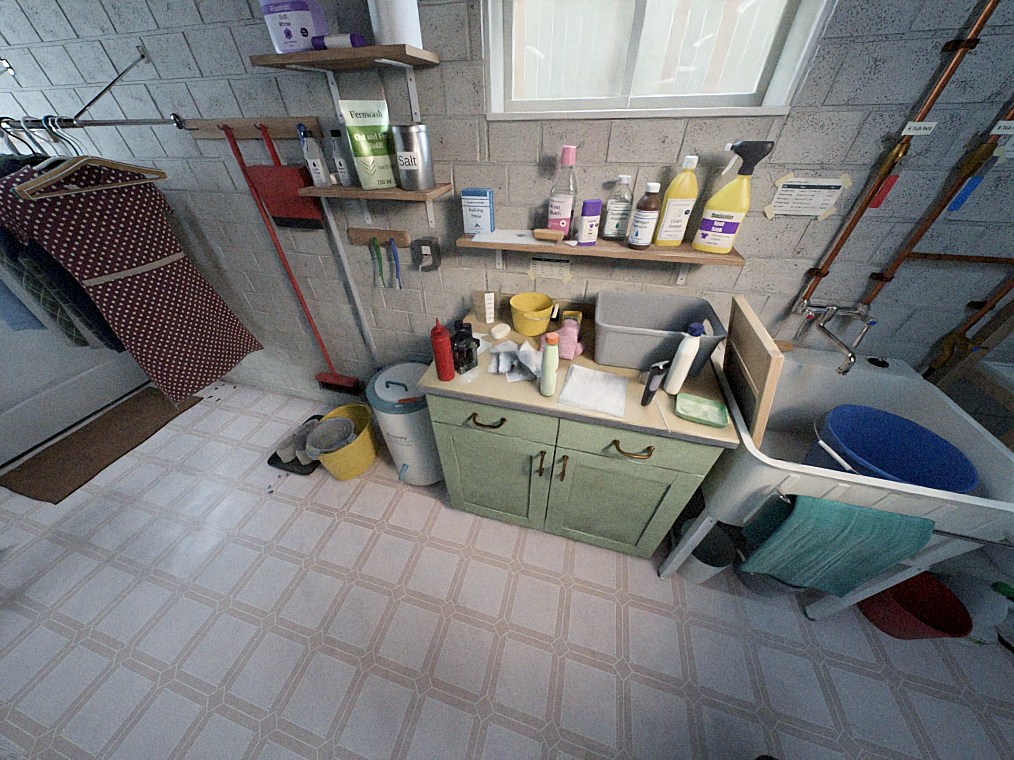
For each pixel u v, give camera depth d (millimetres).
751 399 842
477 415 1029
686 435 826
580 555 1413
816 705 1046
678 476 960
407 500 1630
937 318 986
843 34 712
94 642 1205
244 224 1464
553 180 1033
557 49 3509
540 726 1021
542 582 1334
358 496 1652
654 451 922
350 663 1147
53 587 1351
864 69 733
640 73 3454
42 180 1003
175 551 1456
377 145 983
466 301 1402
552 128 952
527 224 1138
